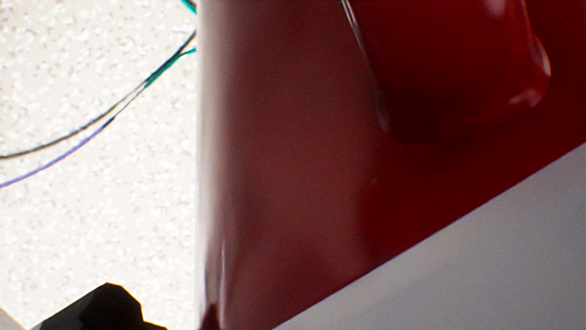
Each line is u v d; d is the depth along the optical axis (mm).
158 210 528
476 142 96
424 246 68
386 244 94
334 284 95
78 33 464
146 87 486
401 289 65
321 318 70
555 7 107
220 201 121
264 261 105
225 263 113
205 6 156
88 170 503
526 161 93
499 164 94
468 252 63
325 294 95
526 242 60
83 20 462
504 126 97
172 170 519
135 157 508
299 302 97
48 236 514
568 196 60
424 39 91
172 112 502
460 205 92
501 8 90
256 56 127
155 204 526
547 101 98
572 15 106
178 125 506
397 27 90
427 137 99
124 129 498
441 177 95
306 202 104
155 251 541
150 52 481
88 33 466
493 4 89
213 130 132
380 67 94
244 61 130
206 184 129
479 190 93
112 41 472
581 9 107
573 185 60
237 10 139
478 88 95
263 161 114
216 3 149
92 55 472
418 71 93
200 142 139
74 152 495
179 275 554
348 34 115
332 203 101
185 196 529
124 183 513
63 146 491
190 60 490
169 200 527
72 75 474
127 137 500
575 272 55
